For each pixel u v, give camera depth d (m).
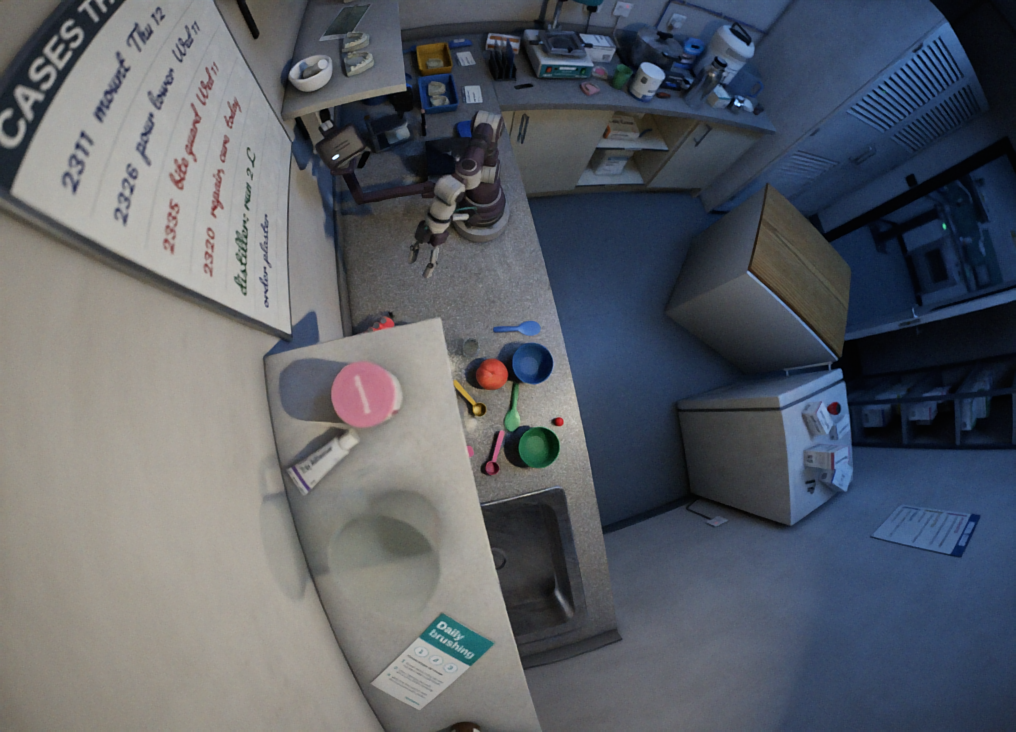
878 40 0.500
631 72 1.101
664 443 1.963
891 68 0.530
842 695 0.311
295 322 0.603
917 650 0.254
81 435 0.132
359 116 1.052
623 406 1.960
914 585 0.437
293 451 0.450
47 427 0.101
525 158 1.550
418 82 1.049
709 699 0.521
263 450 0.412
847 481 1.075
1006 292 0.499
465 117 1.092
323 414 0.462
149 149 0.196
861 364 2.148
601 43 1.108
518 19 1.119
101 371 0.163
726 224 1.710
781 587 0.817
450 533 0.462
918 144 0.961
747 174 1.703
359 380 0.413
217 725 0.132
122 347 0.191
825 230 2.251
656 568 1.265
